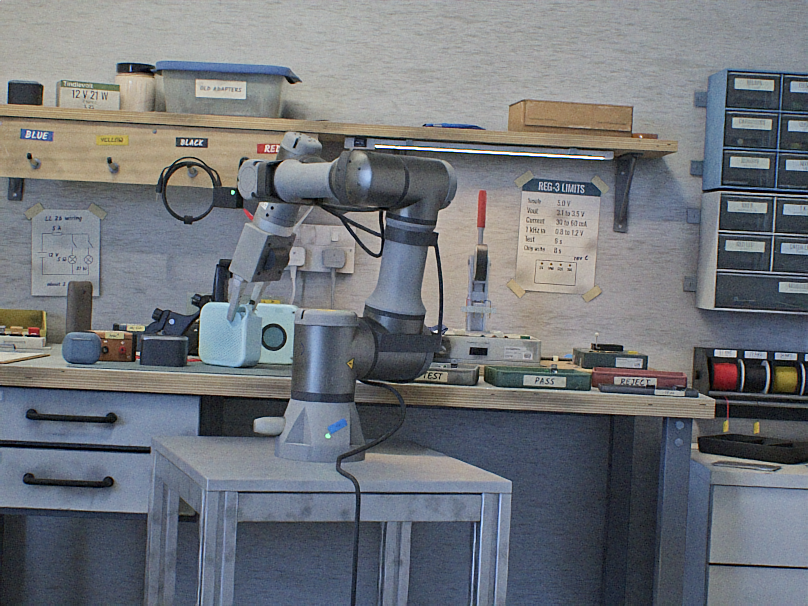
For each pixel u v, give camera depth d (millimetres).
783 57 3162
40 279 3122
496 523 2199
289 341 2811
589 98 3151
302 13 3128
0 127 2903
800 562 2749
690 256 3167
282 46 3128
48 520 3139
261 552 3155
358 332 2341
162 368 2575
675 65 3155
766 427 3181
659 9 3151
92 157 2910
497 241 3153
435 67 3140
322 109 3134
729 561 2745
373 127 2919
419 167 2351
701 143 3161
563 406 2543
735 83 3009
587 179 3156
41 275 3122
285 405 3148
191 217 2879
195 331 2935
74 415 2515
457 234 3150
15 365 2517
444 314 3154
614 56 3151
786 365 3174
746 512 2744
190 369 2584
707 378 3045
